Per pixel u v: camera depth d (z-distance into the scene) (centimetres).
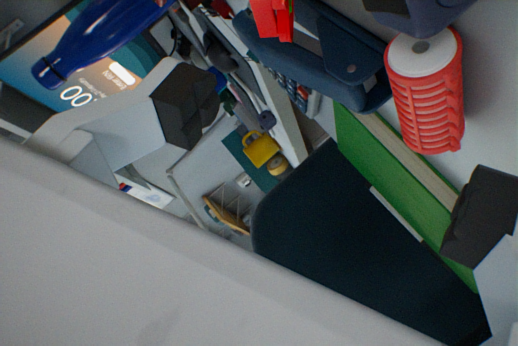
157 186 233.1
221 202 314.7
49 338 7.1
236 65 85.5
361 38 27.4
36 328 7.2
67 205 8.5
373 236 66.3
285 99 87.4
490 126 23.5
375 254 66.0
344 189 67.6
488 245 9.4
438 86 20.1
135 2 60.2
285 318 7.1
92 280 7.6
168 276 7.6
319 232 67.2
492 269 9.4
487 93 21.6
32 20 118.0
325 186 67.9
